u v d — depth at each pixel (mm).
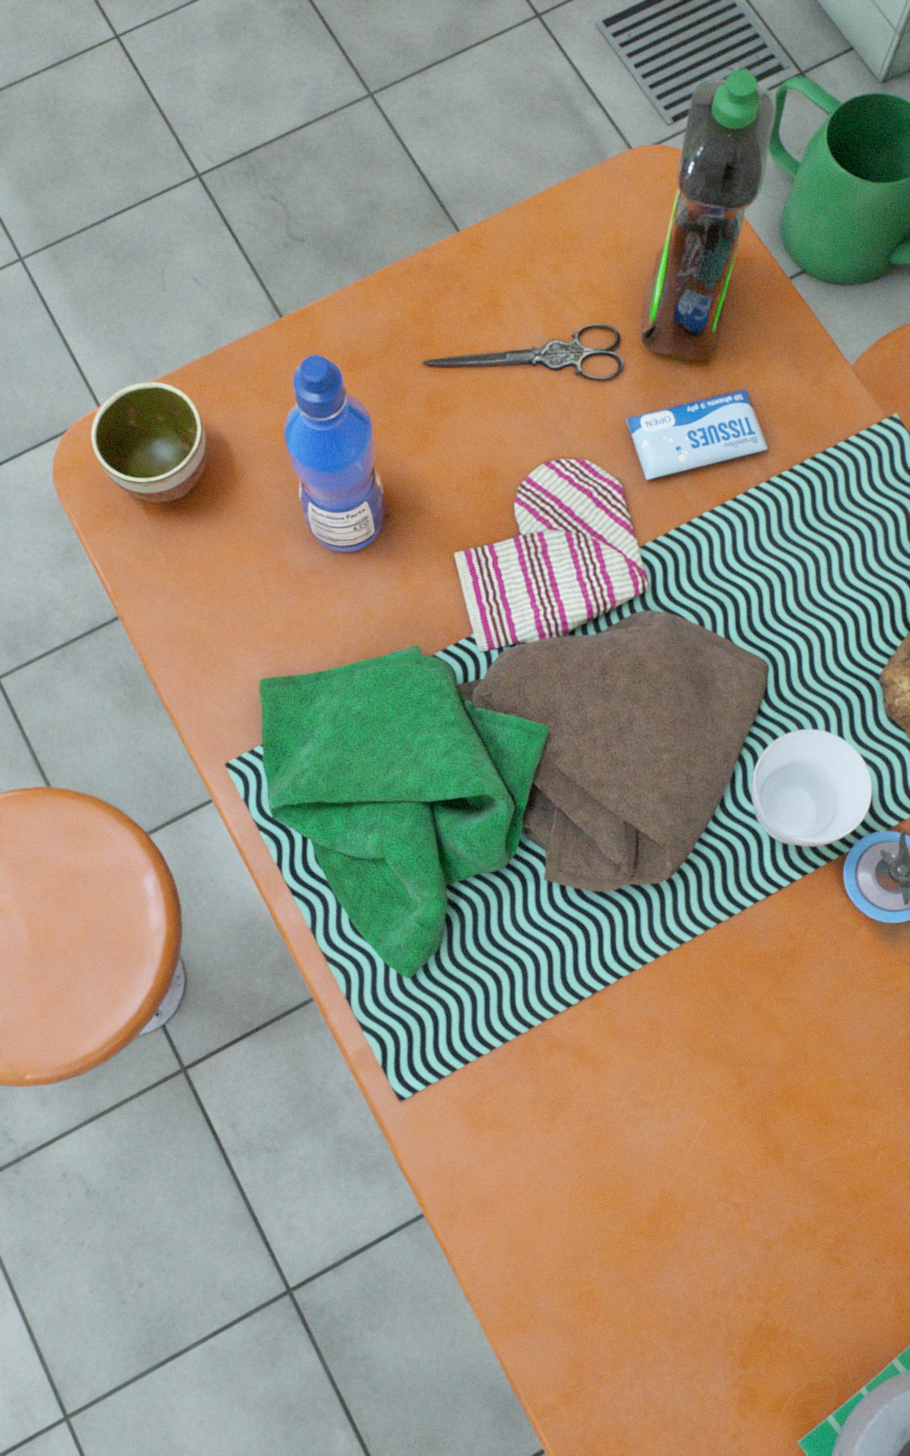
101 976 1375
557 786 1069
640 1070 1040
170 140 2177
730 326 1210
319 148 2164
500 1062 1045
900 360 1533
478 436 1188
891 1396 936
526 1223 1013
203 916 1841
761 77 2175
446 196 2134
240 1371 1687
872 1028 1044
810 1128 1025
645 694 1074
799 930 1065
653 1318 993
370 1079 1044
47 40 2236
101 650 1948
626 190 1250
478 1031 1050
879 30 2105
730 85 954
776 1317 991
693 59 2185
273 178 2152
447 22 2222
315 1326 1699
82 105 2200
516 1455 1653
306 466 1021
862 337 2046
